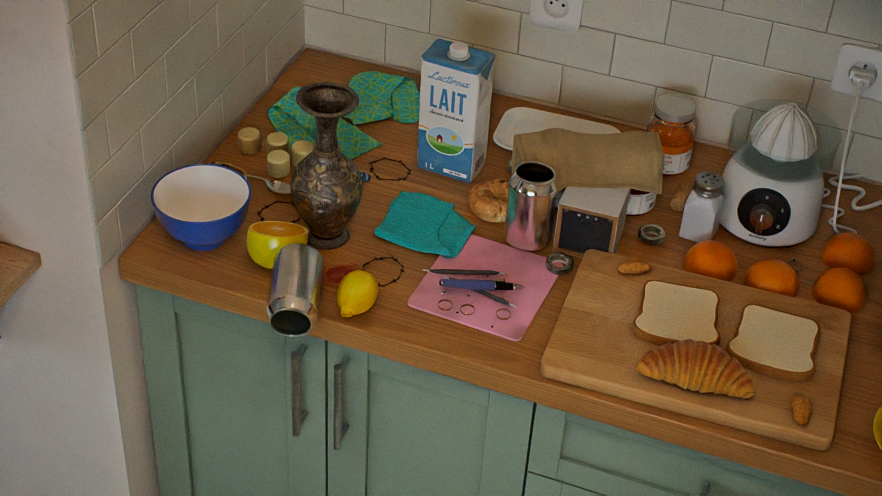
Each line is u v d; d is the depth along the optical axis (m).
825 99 2.044
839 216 2.019
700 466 1.765
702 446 1.691
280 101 2.162
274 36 2.207
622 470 1.820
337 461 2.011
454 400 1.859
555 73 2.187
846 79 2.003
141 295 1.955
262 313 1.840
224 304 1.857
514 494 1.913
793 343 1.752
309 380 1.930
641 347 1.754
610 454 1.811
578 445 1.823
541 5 2.114
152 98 1.868
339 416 1.897
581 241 1.909
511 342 1.783
